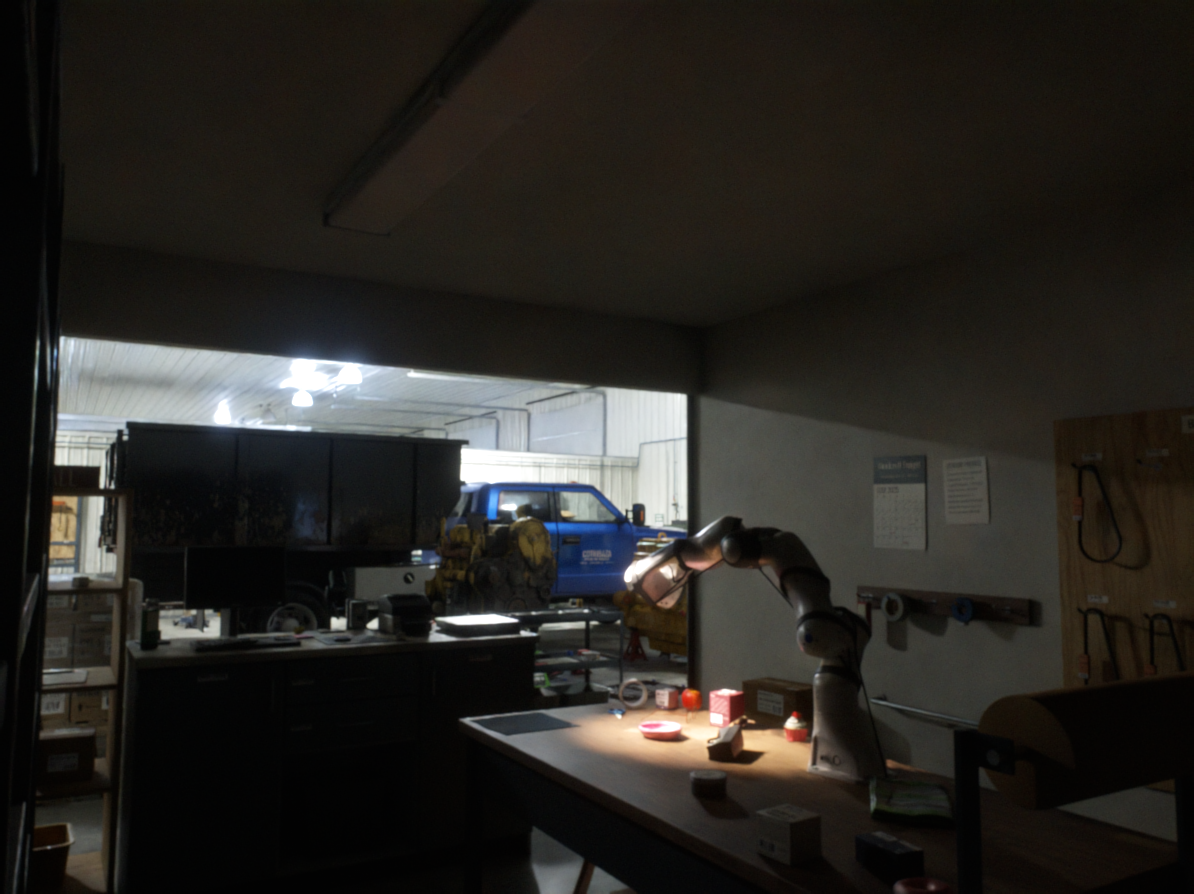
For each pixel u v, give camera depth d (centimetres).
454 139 267.0
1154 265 326.4
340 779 412.4
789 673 477.1
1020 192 328.8
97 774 362.7
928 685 401.4
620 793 209.7
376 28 222.2
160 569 983.7
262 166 308.5
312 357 440.0
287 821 423.5
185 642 393.6
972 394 389.2
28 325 48.0
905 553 415.8
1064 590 347.2
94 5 213.0
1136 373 330.0
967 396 391.3
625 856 208.0
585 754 245.2
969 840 138.4
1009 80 246.4
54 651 635.2
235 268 423.2
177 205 346.8
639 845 203.4
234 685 362.5
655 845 198.1
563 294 477.6
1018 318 372.1
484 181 320.9
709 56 234.7
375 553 1101.9
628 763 236.2
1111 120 270.3
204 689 357.0
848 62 237.3
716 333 544.8
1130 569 326.3
